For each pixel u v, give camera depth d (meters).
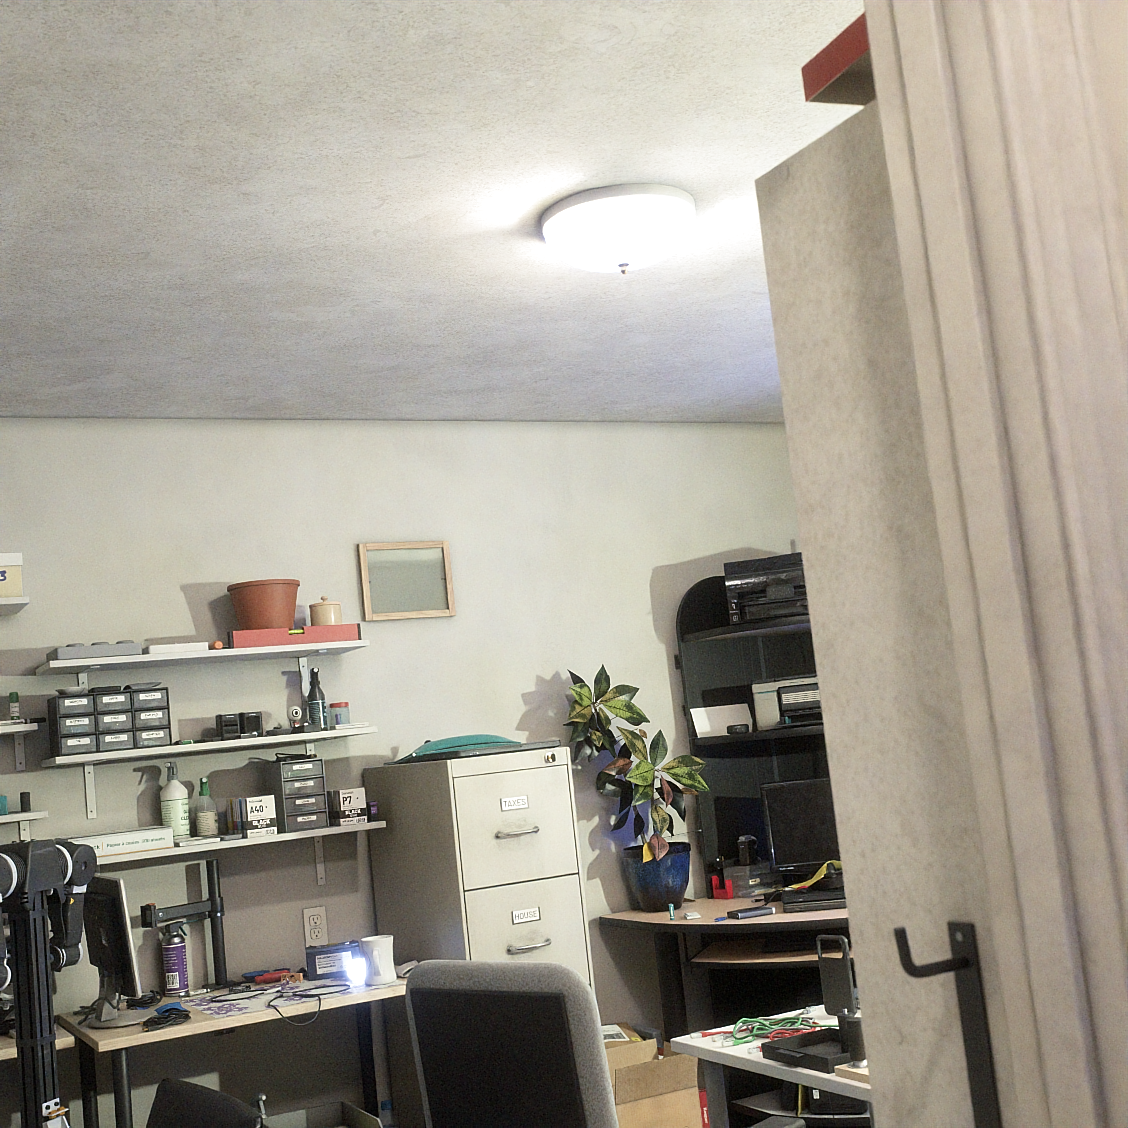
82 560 4.322
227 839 4.142
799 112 2.719
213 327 3.639
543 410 4.943
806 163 1.278
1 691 4.162
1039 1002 0.886
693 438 5.398
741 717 5.184
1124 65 0.970
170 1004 3.919
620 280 3.613
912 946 1.194
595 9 2.251
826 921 4.235
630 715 4.786
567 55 2.392
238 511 4.563
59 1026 3.853
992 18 0.912
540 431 5.105
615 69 2.462
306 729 4.291
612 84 2.517
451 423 4.951
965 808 1.135
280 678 4.541
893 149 0.988
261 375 4.128
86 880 3.580
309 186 2.819
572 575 5.073
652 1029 4.784
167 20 2.147
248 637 4.261
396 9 2.186
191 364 3.943
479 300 3.652
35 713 4.195
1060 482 0.877
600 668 4.819
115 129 2.485
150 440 4.471
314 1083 4.393
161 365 3.922
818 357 1.274
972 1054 1.134
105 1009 3.774
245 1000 3.949
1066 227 0.902
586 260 3.112
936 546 1.153
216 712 4.433
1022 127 0.901
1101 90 0.928
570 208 3.016
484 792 4.047
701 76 2.523
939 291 0.939
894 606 1.199
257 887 4.407
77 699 4.025
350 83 2.409
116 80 2.313
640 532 5.228
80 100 2.367
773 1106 4.750
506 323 3.876
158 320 3.537
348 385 4.340
